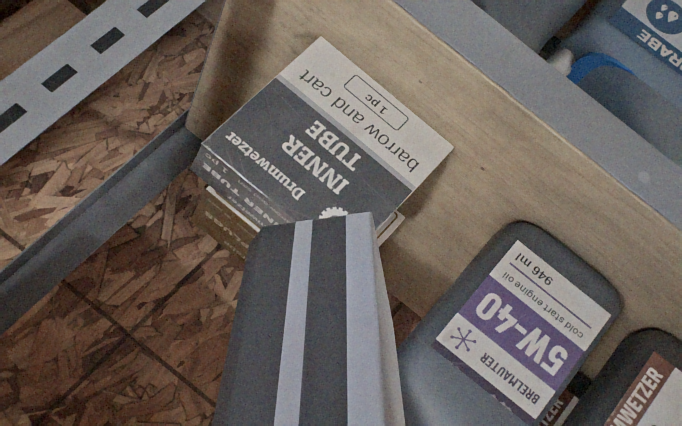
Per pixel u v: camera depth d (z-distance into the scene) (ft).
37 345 3.298
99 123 3.641
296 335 0.302
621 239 2.203
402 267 3.018
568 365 2.218
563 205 2.243
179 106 3.753
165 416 3.327
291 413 0.265
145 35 1.873
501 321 2.212
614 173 2.062
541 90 2.088
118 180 3.106
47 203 3.481
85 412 3.263
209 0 3.804
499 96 2.086
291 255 0.356
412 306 3.194
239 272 3.580
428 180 2.529
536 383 2.180
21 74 1.778
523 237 2.323
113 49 1.845
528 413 2.150
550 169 2.169
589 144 2.071
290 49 2.462
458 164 2.384
